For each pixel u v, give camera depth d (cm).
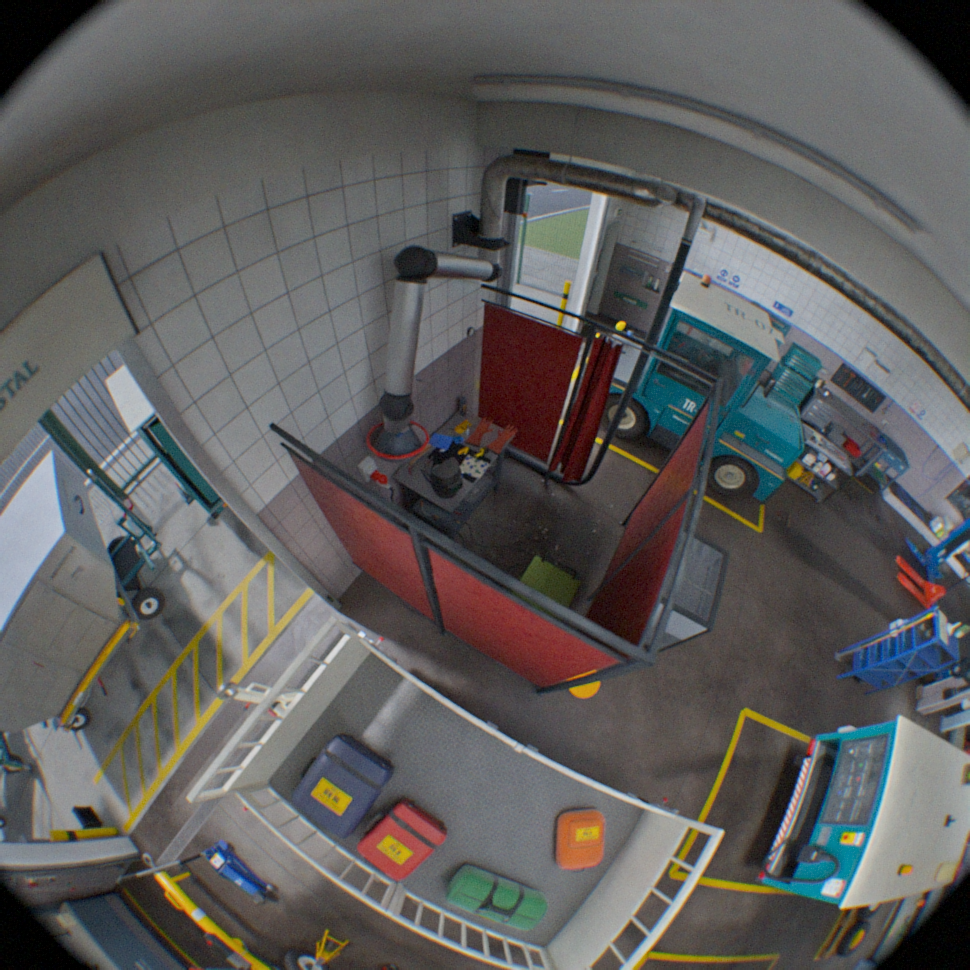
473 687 269.7
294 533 214.2
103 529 315.7
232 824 168.2
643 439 447.1
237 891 124.9
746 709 248.0
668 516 187.8
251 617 286.3
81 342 48.5
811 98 16.2
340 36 27.1
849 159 28.6
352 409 210.4
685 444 235.6
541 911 112.4
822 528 375.7
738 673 270.8
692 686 267.3
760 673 268.2
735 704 252.5
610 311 644.4
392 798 173.9
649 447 439.2
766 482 340.6
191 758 195.7
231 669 254.4
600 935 88.1
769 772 204.5
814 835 97.9
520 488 390.1
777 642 286.1
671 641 246.9
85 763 145.4
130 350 75.6
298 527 215.4
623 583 213.2
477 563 123.2
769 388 261.8
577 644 130.5
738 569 339.1
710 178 110.7
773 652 280.0
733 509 387.8
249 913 112.2
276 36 19.6
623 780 221.0
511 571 333.4
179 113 37.6
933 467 336.9
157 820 144.0
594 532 361.9
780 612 306.3
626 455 427.9
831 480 369.6
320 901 139.9
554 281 743.7
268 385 146.7
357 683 219.0
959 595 279.6
